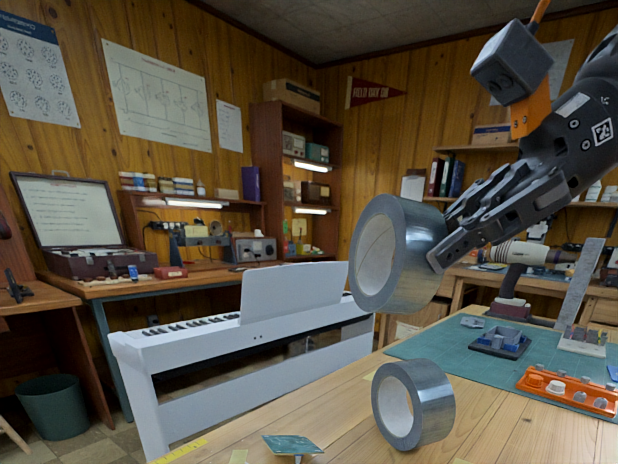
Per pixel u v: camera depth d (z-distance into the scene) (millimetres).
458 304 2277
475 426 493
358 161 3003
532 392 595
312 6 2088
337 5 2061
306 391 558
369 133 2862
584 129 252
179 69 2143
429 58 2432
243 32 2376
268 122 2494
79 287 1601
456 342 824
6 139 1669
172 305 2600
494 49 238
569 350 812
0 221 1578
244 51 2422
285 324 1472
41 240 1844
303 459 405
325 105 3000
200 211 2543
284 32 2415
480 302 2723
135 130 2064
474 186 342
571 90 264
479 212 282
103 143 1966
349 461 407
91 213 1994
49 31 1665
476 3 1955
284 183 2740
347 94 2852
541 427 502
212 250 2716
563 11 1956
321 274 1473
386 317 2633
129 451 1751
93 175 1977
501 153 2383
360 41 2470
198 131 2348
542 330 965
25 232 1828
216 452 407
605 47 262
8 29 1564
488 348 769
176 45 2094
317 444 433
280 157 2540
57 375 1850
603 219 2194
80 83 1811
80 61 1785
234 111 2498
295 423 472
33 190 1781
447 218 326
